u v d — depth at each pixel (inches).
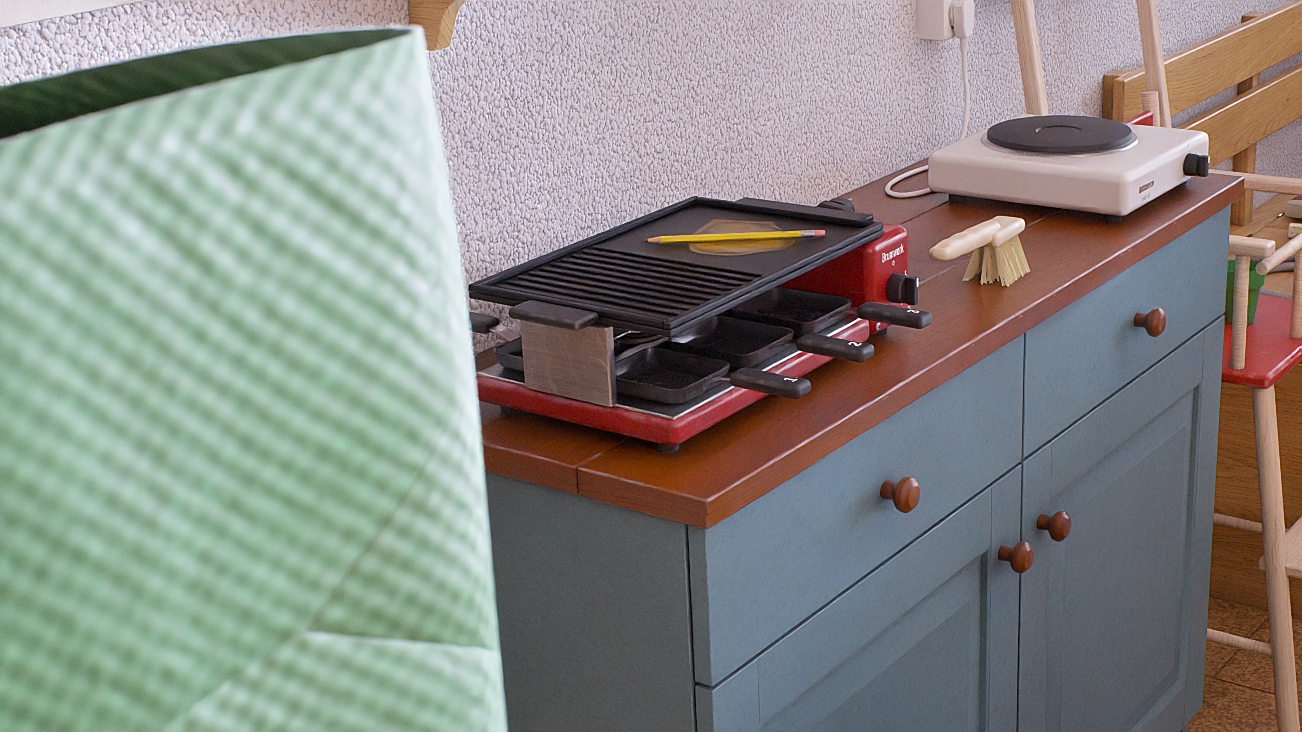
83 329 8.05
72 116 10.73
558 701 69.21
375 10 68.65
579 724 68.89
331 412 9.28
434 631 10.08
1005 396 79.10
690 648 64.42
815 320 70.82
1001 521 80.87
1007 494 80.90
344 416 9.34
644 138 82.84
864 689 73.46
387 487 9.65
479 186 74.75
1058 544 86.65
